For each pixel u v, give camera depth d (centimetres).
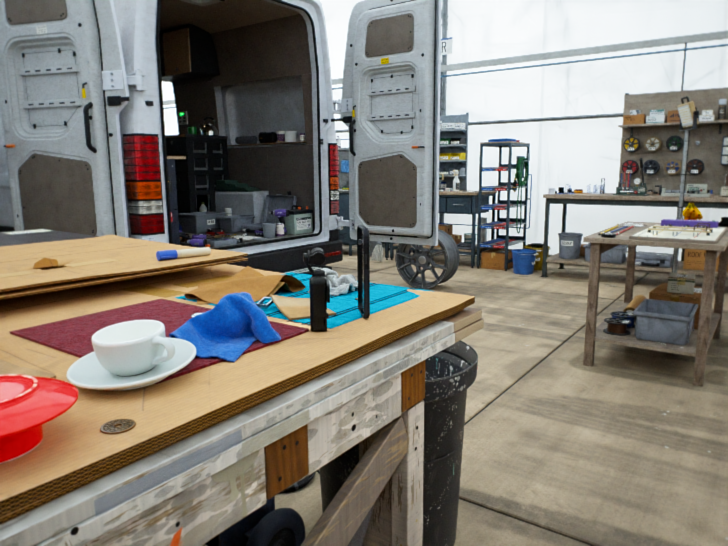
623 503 202.2
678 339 322.6
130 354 71.1
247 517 166.8
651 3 618.6
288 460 76.9
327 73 492.7
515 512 197.7
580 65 670.5
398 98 458.0
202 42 537.7
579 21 663.7
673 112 572.2
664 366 341.2
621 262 586.4
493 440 250.4
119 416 64.1
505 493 209.3
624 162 615.5
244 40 525.6
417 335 102.5
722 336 400.4
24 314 110.8
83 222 357.7
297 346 89.1
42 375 76.0
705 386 309.3
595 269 332.5
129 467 57.5
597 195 578.0
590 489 211.3
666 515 194.8
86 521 52.1
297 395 75.6
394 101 460.6
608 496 206.6
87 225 357.3
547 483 215.7
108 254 154.2
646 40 597.0
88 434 59.7
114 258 146.9
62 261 142.7
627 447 242.8
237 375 76.6
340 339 92.4
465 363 183.3
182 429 62.2
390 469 100.4
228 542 161.5
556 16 678.3
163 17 513.1
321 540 85.7
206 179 560.1
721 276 388.3
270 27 502.3
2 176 465.4
